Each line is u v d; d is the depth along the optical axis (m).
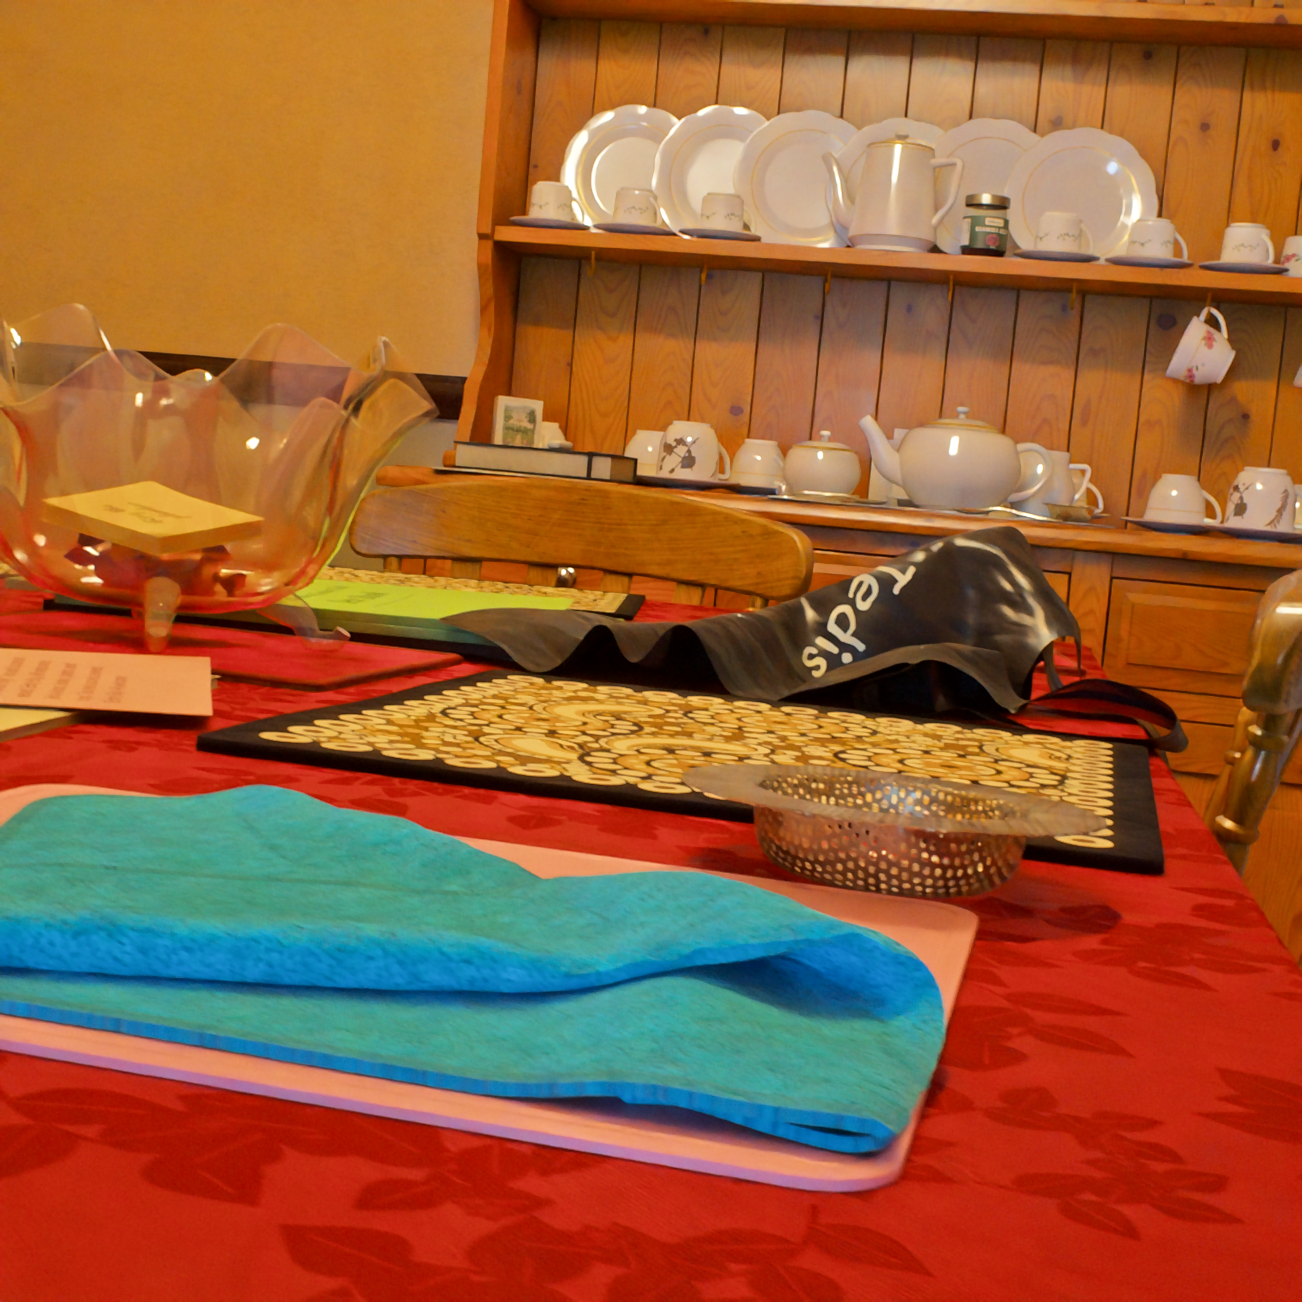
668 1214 0.264
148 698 0.709
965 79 2.669
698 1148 0.286
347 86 2.879
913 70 2.682
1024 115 2.657
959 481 2.320
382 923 0.378
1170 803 0.719
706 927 0.353
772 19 2.670
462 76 2.844
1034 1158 0.301
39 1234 0.239
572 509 1.906
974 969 0.424
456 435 2.649
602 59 2.766
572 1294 0.235
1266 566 2.214
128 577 0.917
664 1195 0.271
